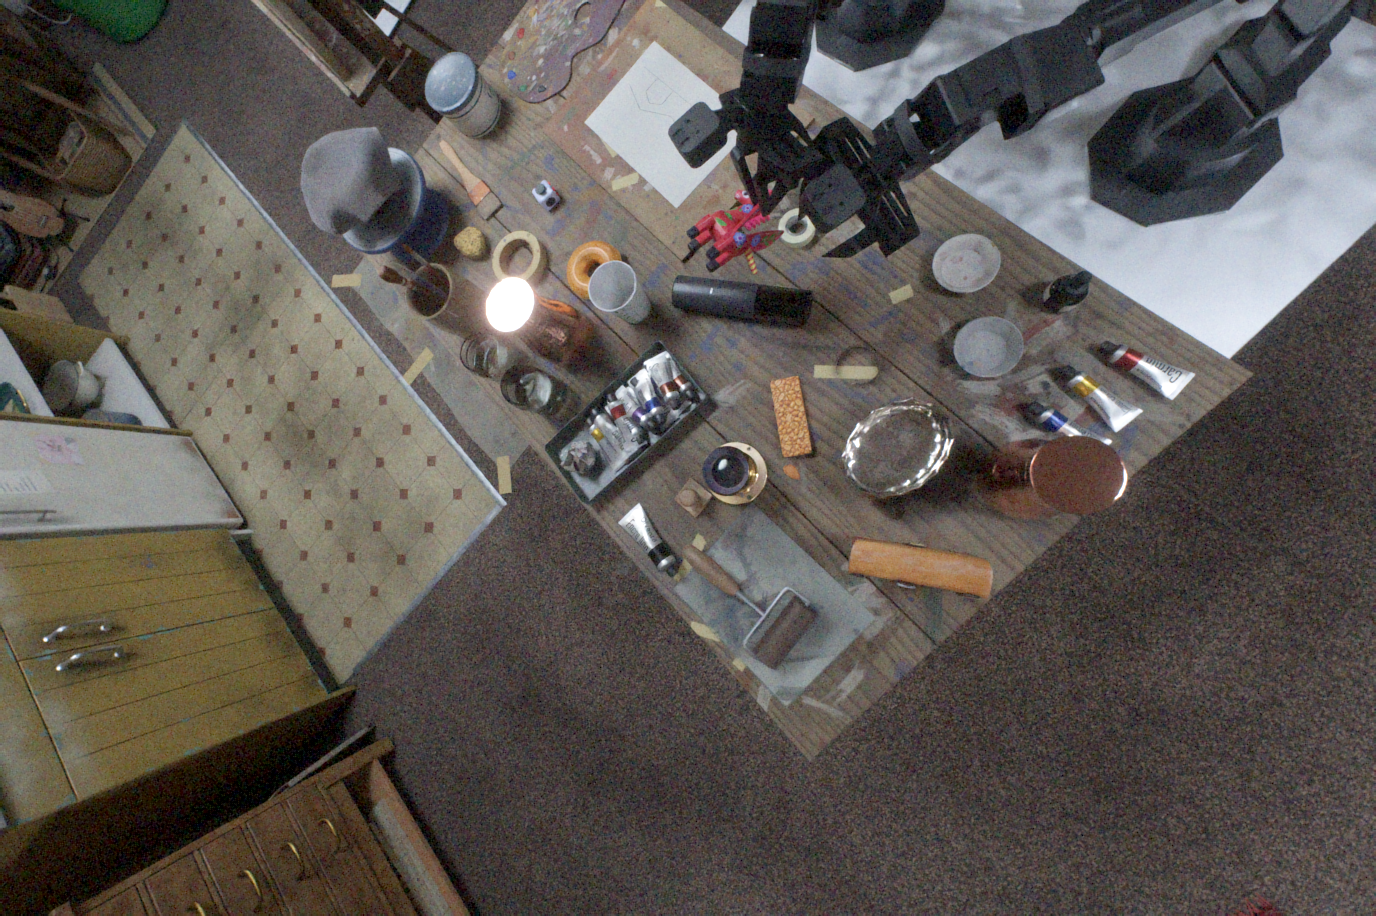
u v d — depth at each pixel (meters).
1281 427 1.249
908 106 0.511
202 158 2.505
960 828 1.369
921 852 1.391
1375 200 0.749
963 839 1.366
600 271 0.860
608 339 0.959
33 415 1.938
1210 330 0.788
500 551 1.848
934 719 1.405
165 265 2.524
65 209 2.779
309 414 2.175
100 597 1.633
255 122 2.418
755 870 1.510
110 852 1.573
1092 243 0.840
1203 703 1.249
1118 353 0.704
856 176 0.549
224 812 1.956
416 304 0.958
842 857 1.445
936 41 0.937
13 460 1.765
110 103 2.735
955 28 0.930
